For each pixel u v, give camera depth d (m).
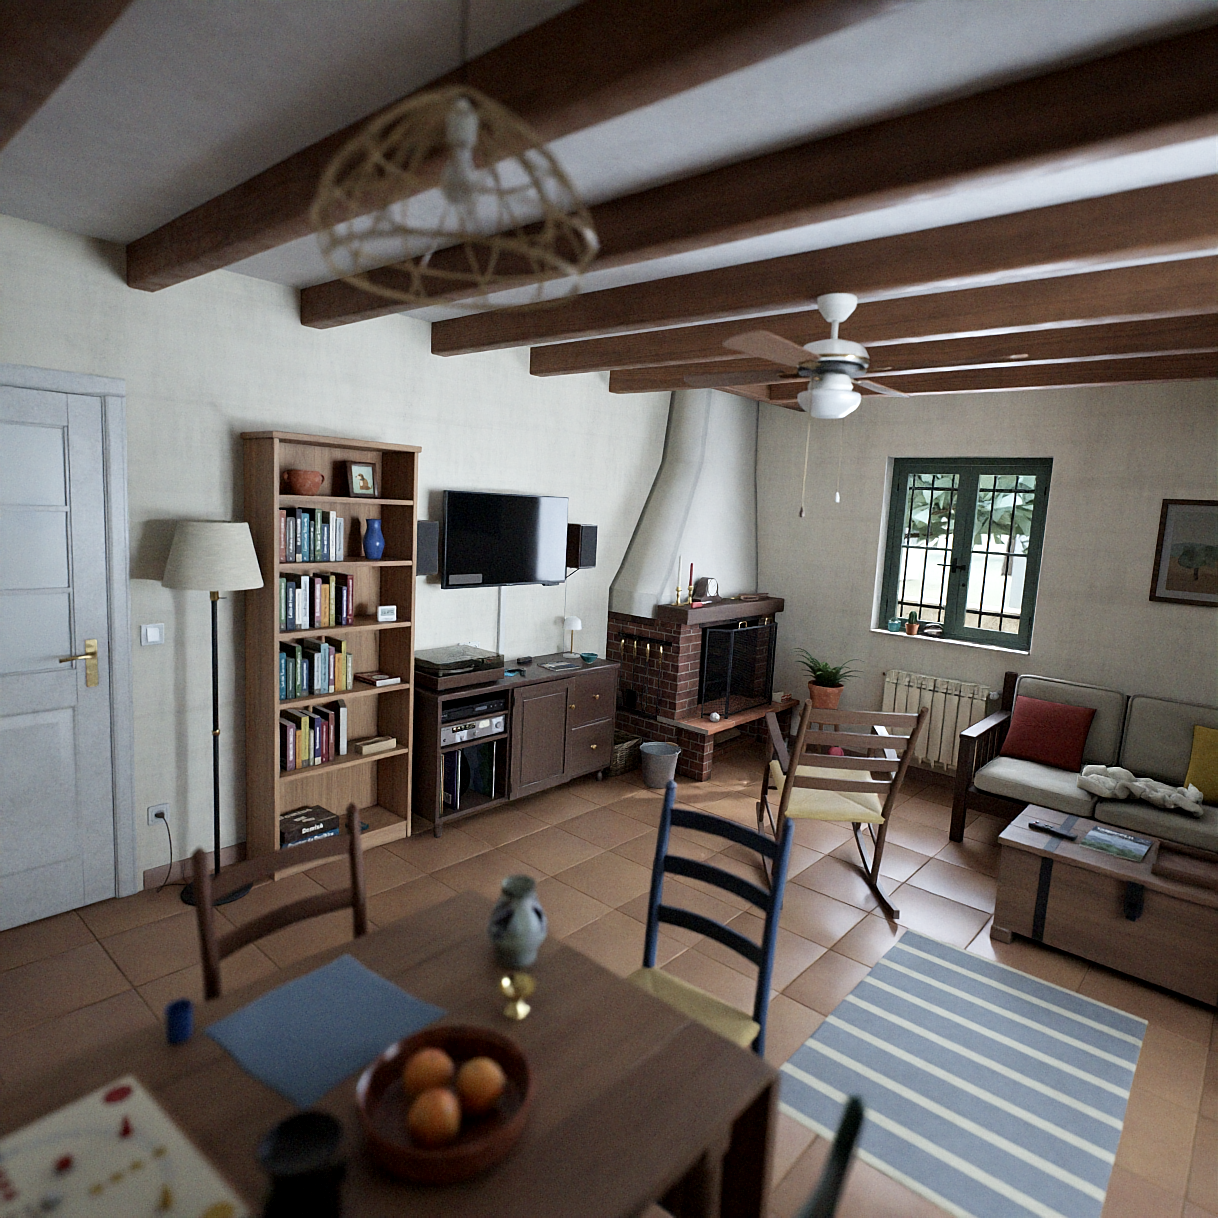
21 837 2.932
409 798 3.890
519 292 3.327
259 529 3.297
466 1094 1.192
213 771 3.233
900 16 1.365
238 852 3.559
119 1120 1.163
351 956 1.623
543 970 1.610
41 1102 1.204
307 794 3.773
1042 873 3.107
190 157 2.119
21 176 2.319
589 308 3.268
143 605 3.146
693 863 2.119
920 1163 2.088
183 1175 1.077
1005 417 4.696
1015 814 4.007
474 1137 1.172
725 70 1.287
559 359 4.368
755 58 1.248
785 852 1.943
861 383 2.848
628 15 1.305
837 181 1.800
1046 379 4.006
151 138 2.014
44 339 2.797
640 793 4.674
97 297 2.902
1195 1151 2.185
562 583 4.958
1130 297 2.592
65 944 2.868
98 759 3.093
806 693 5.686
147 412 3.073
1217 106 1.343
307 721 3.495
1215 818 3.584
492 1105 1.201
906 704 5.150
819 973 2.937
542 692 4.272
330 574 3.657
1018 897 3.175
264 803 3.422
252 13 1.456
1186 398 4.110
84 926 2.989
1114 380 3.809
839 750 5.034
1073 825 3.348
